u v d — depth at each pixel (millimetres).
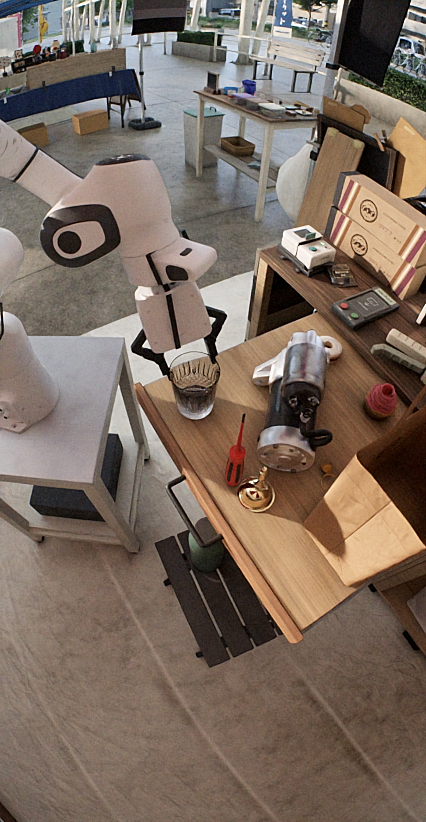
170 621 1154
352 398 756
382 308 843
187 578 833
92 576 1208
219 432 697
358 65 1126
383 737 947
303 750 932
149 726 956
